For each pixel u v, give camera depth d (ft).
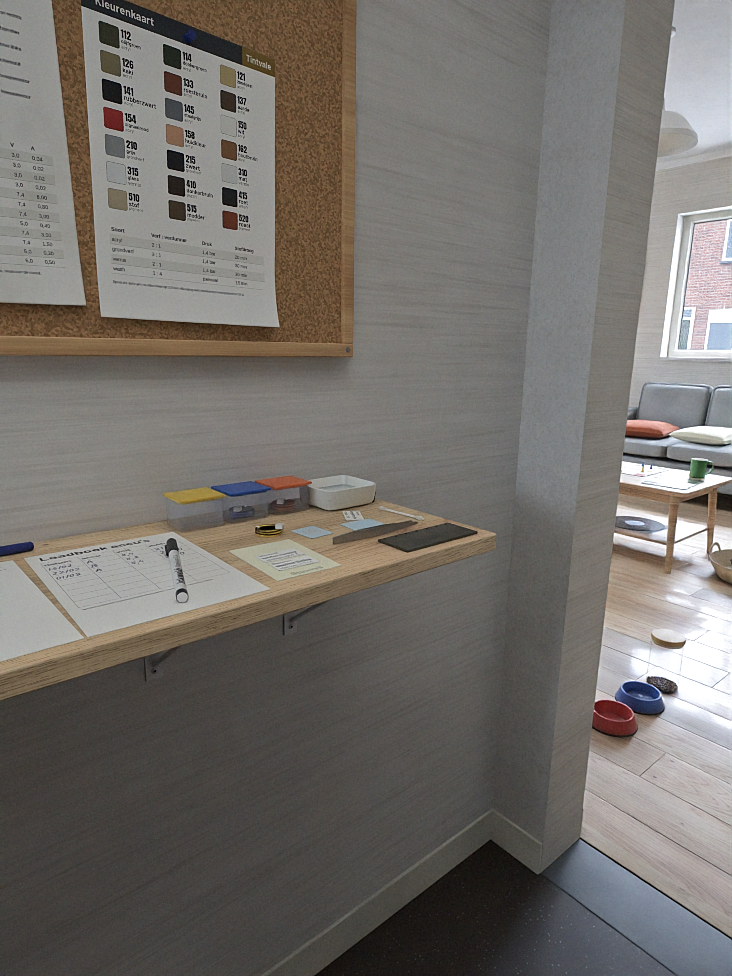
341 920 3.540
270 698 2.916
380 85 2.670
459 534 2.232
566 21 3.217
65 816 2.370
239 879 3.004
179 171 2.151
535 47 3.249
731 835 4.535
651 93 3.277
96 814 2.452
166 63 2.058
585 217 3.287
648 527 10.764
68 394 2.095
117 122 1.996
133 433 2.262
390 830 3.710
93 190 1.989
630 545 11.353
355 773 3.408
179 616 1.541
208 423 2.447
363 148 2.675
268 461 2.661
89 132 1.950
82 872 2.460
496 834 4.408
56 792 2.329
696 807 4.810
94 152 1.970
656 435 14.932
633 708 6.071
